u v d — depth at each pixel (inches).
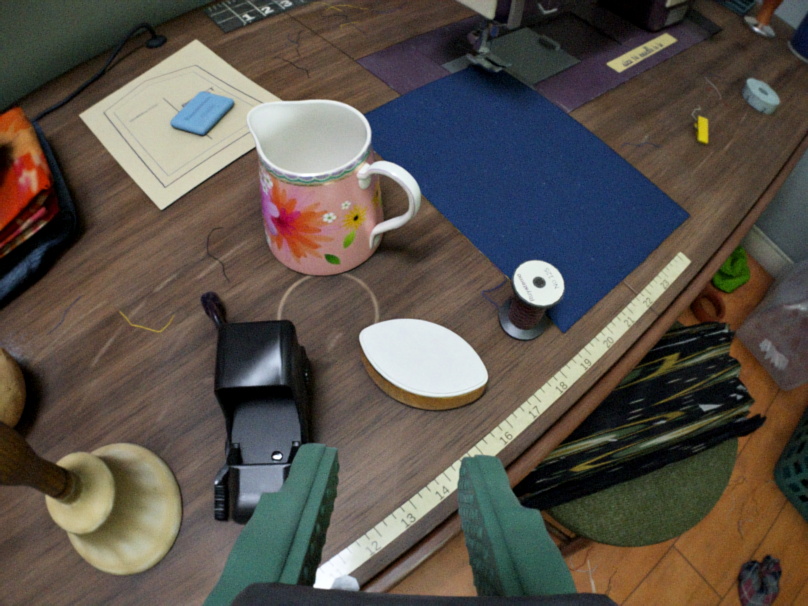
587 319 13.62
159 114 17.45
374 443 11.77
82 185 15.66
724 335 24.82
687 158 17.29
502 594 3.25
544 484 20.98
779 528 36.95
